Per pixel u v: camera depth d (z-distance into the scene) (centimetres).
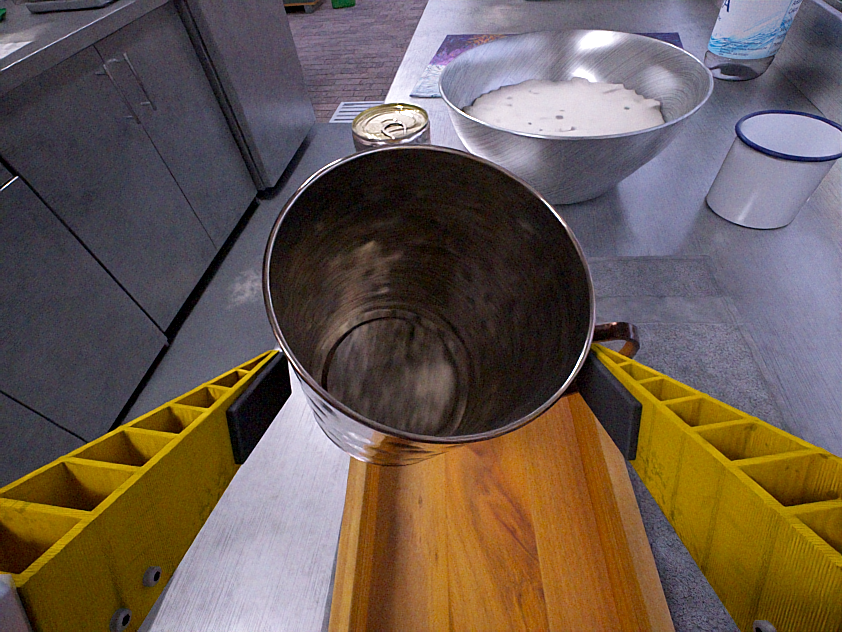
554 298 12.7
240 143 189.3
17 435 104.9
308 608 24.2
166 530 6.6
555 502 25.2
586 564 23.1
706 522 6.3
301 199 10.9
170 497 6.7
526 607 22.1
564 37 50.6
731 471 5.8
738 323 33.7
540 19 85.8
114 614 5.5
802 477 6.2
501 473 26.6
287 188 218.3
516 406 11.9
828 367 31.0
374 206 13.8
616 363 10.3
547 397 9.9
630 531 20.3
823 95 53.4
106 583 5.4
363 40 361.0
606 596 22.1
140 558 6.0
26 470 107.5
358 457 17.3
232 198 185.7
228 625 24.0
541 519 24.7
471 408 18.4
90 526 5.2
